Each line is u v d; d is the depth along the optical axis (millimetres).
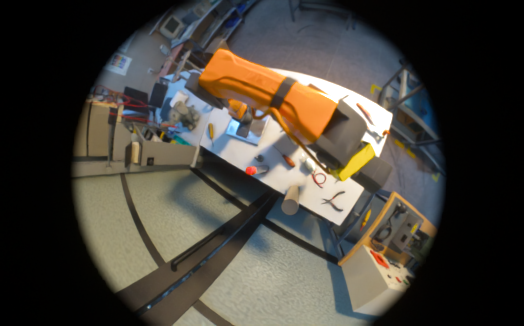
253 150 571
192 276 220
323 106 101
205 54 105
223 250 358
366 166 123
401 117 538
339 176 134
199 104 706
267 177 555
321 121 105
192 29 754
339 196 433
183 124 701
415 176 615
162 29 575
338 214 437
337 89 385
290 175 512
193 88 116
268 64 1164
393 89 530
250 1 905
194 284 202
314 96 100
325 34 791
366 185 138
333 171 147
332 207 447
